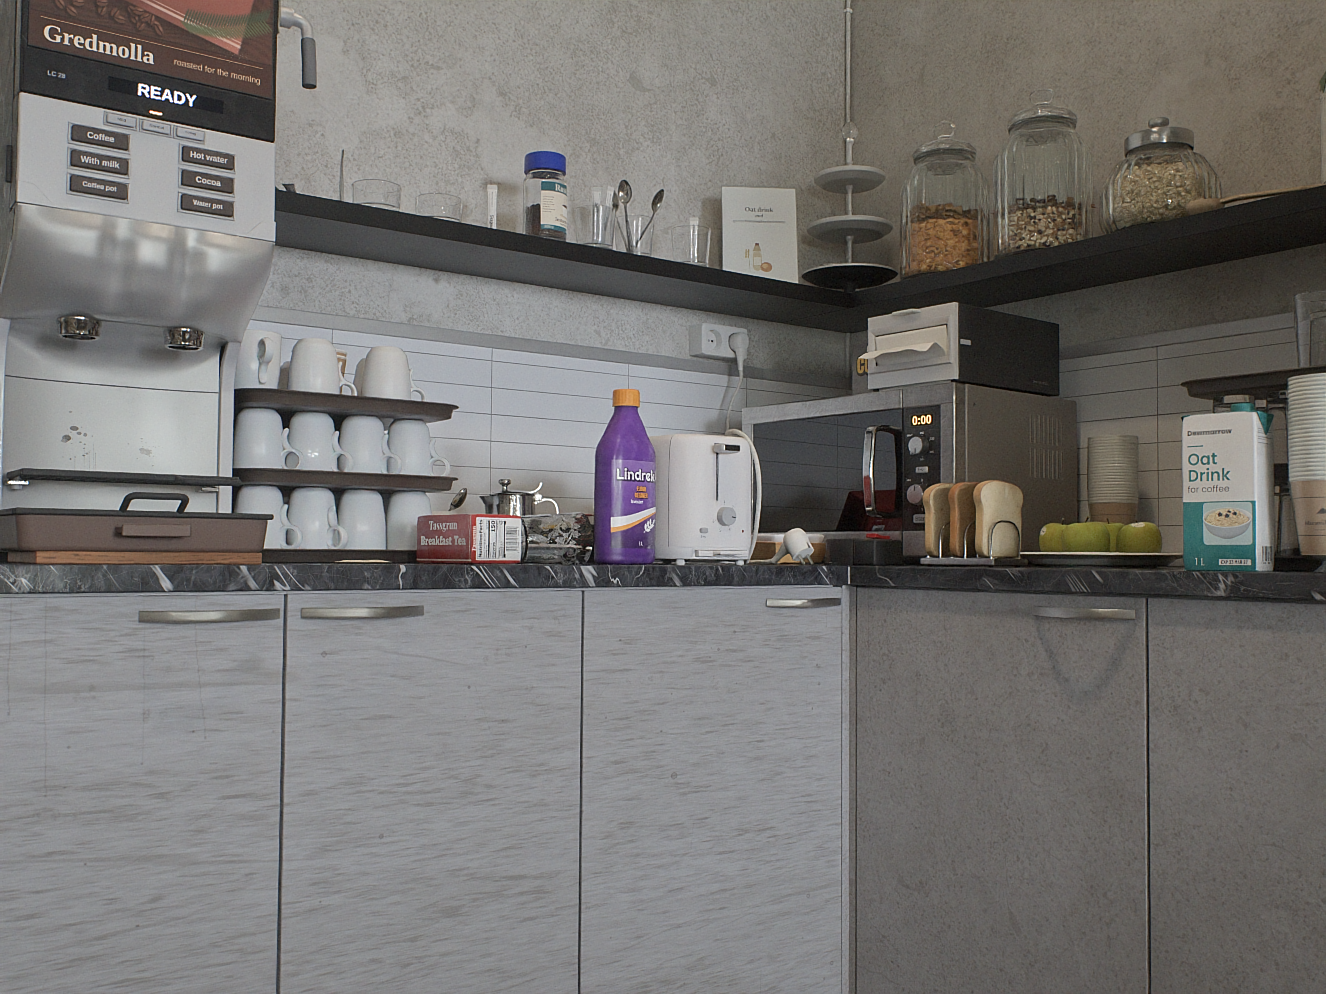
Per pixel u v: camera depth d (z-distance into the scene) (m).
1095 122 2.331
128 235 1.383
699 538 1.821
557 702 1.651
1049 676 1.670
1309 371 1.562
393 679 1.516
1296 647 1.409
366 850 1.489
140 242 1.385
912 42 2.704
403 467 1.783
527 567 1.616
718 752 1.809
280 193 1.848
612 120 2.461
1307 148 2.014
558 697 1.652
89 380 1.518
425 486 1.745
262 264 1.475
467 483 2.243
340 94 2.130
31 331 1.462
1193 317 2.163
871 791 1.922
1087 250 2.093
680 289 2.371
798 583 1.894
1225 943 1.465
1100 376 2.297
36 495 1.475
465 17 2.275
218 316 1.475
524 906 1.614
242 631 1.410
